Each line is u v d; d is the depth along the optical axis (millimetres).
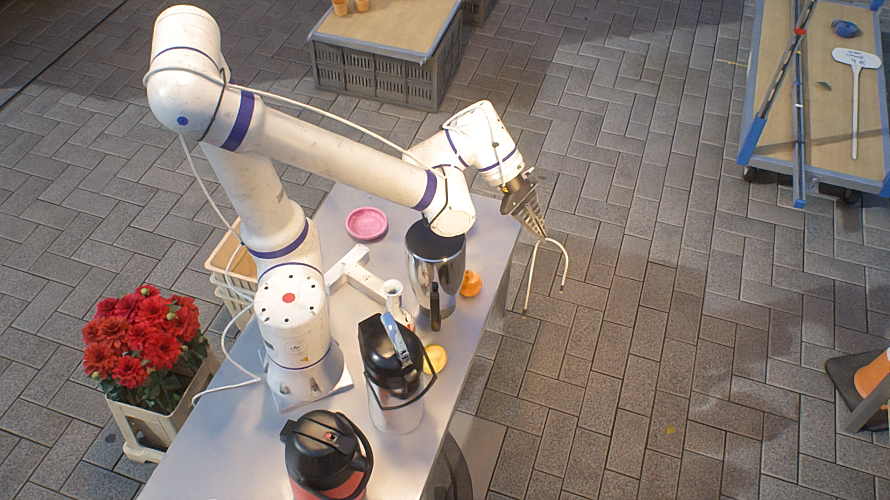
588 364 2477
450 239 1744
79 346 2512
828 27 3465
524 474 2221
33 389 2401
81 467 2227
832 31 3443
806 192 3031
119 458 2252
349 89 3406
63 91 3436
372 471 1679
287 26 3805
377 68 3266
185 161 3125
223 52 3651
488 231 2169
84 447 2269
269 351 1694
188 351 2166
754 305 2644
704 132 3271
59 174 3071
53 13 3872
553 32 3785
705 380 2439
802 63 3274
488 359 2493
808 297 2671
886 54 3676
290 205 1681
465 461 2250
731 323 2591
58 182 3037
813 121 3008
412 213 2215
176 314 1909
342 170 1388
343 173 1393
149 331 1867
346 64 3303
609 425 2330
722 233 2874
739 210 2957
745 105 3078
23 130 3257
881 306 2645
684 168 3120
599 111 3365
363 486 1529
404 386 1565
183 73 1216
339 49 3252
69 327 2563
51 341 2526
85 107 3360
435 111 3335
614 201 2985
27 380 2424
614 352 2510
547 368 2466
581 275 2730
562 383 2428
